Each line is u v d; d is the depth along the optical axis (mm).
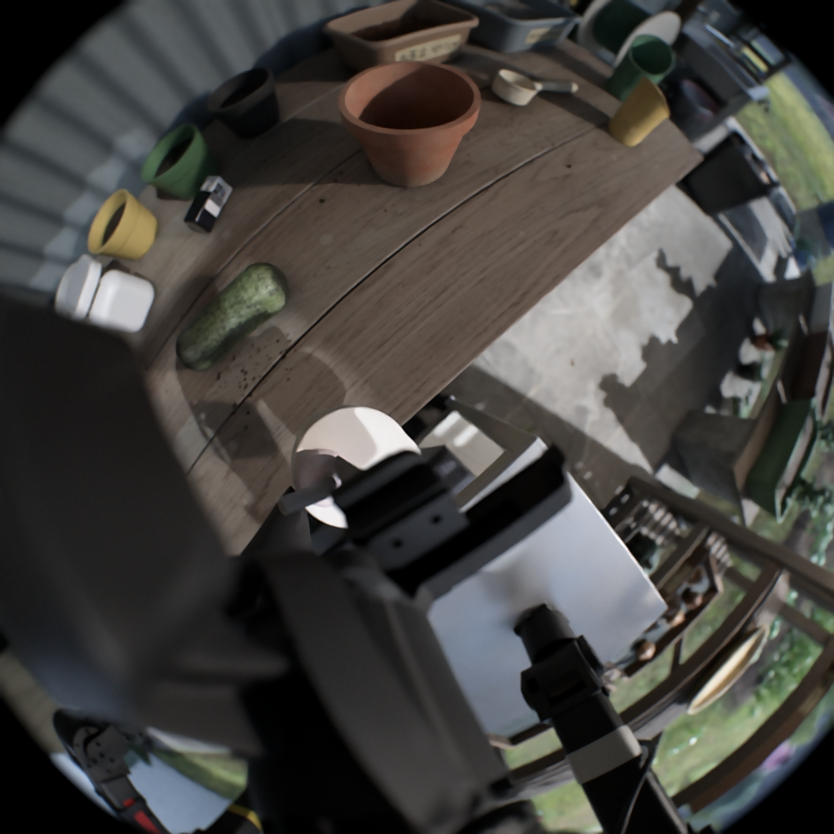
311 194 271
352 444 171
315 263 280
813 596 288
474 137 269
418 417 1104
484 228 282
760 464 695
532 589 305
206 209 239
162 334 278
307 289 283
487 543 77
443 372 296
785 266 1024
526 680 209
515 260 287
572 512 297
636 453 1154
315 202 272
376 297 286
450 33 185
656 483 1175
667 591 651
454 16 174
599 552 304
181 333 234
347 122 173
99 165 152
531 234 284
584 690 168
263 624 53
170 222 262
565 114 265
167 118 183
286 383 291
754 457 732
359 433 173
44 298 204
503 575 301
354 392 295
